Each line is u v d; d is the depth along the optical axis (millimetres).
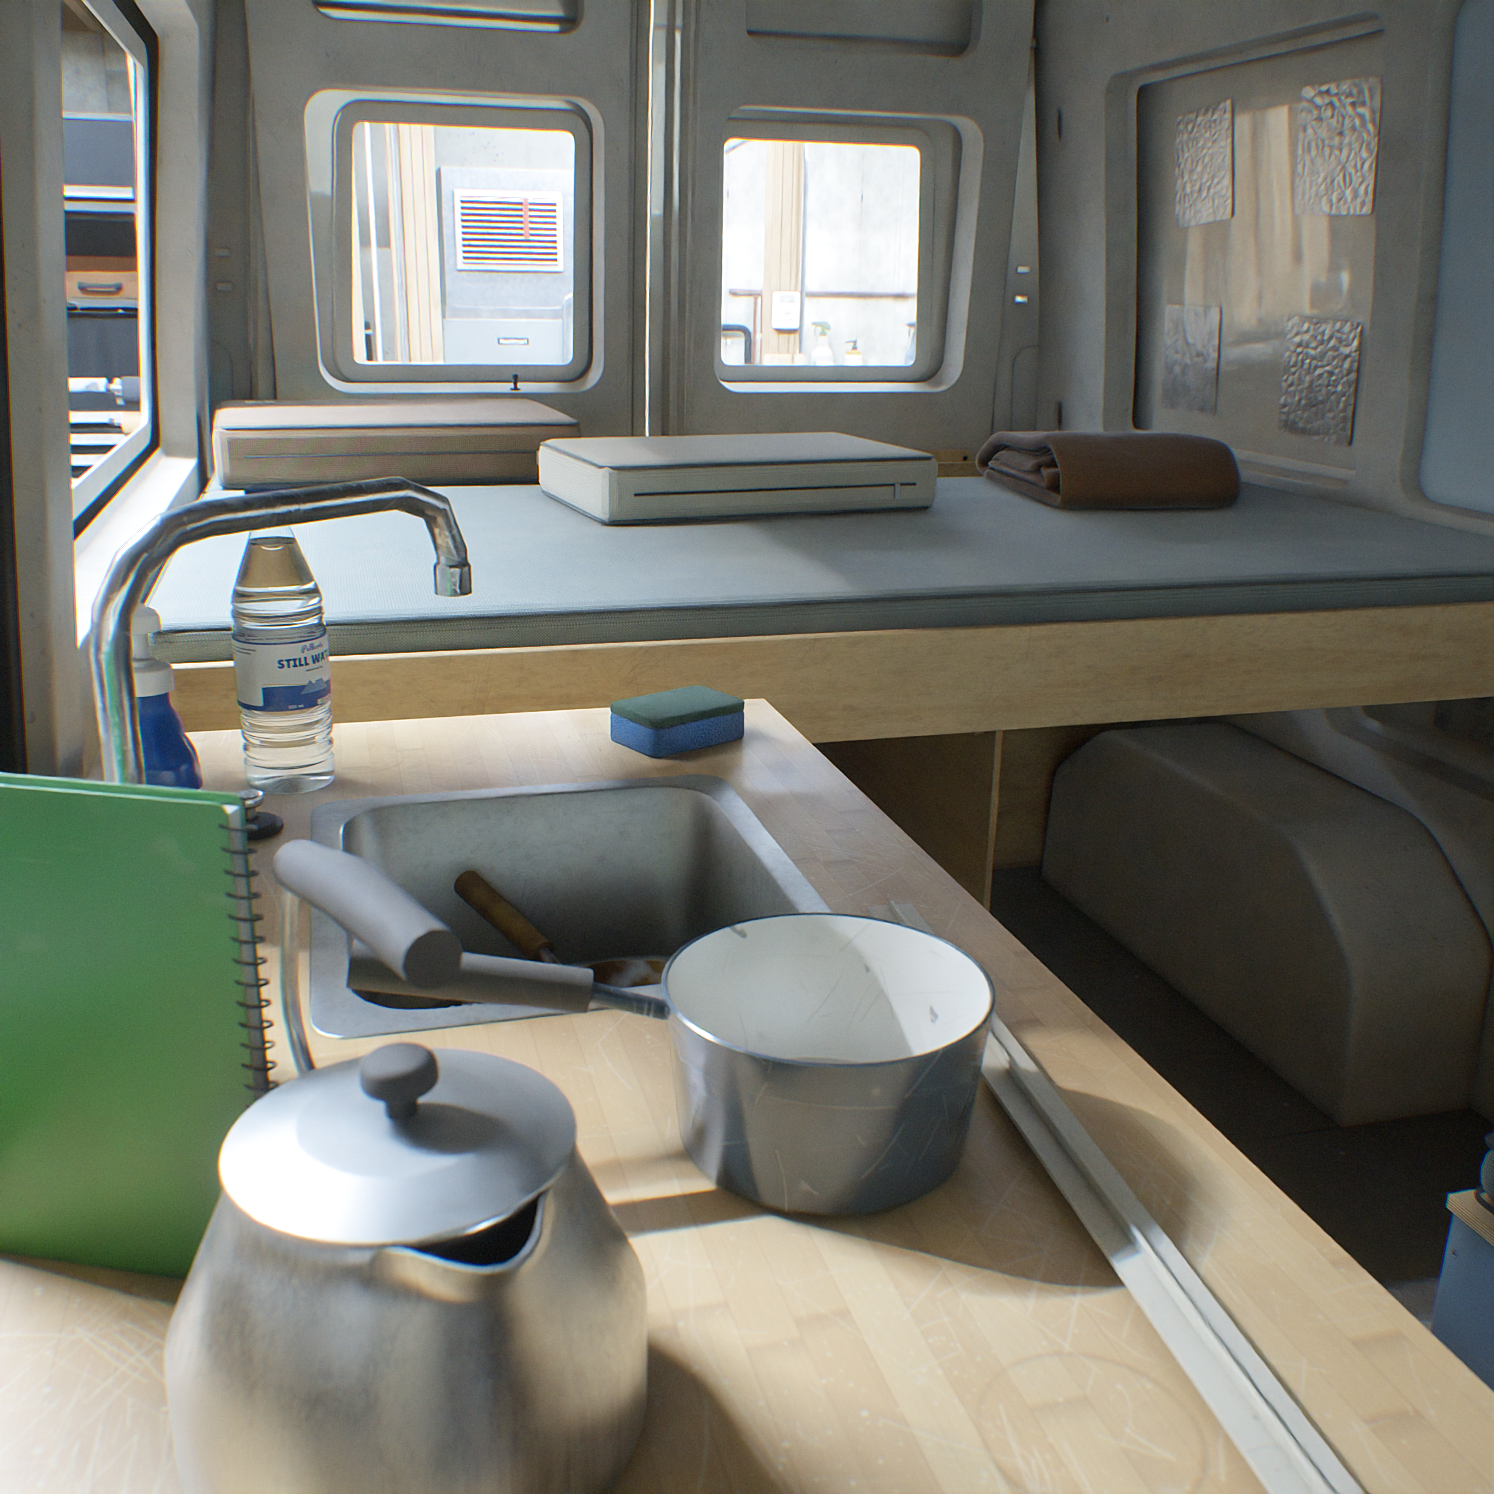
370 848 1012
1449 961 2107
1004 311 3220
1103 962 2612
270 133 2699
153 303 2575
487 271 5509
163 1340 507
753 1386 491
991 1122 648
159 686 853
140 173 2313
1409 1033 2110
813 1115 555
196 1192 524
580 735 1185
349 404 2557
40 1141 531
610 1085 672
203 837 478
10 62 905
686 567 1687
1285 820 2235
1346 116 2324
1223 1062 2282
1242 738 2640
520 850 1050
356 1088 453
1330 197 2391
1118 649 1639
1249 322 2658
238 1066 504
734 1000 671
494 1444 399
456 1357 396
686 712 1140
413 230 4732
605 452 2043
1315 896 2138
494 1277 390
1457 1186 1975
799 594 1558
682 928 1084
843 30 3021
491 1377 399
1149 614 1659
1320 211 2421
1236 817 2316
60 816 486
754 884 945
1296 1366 504
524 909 1062
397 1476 391
